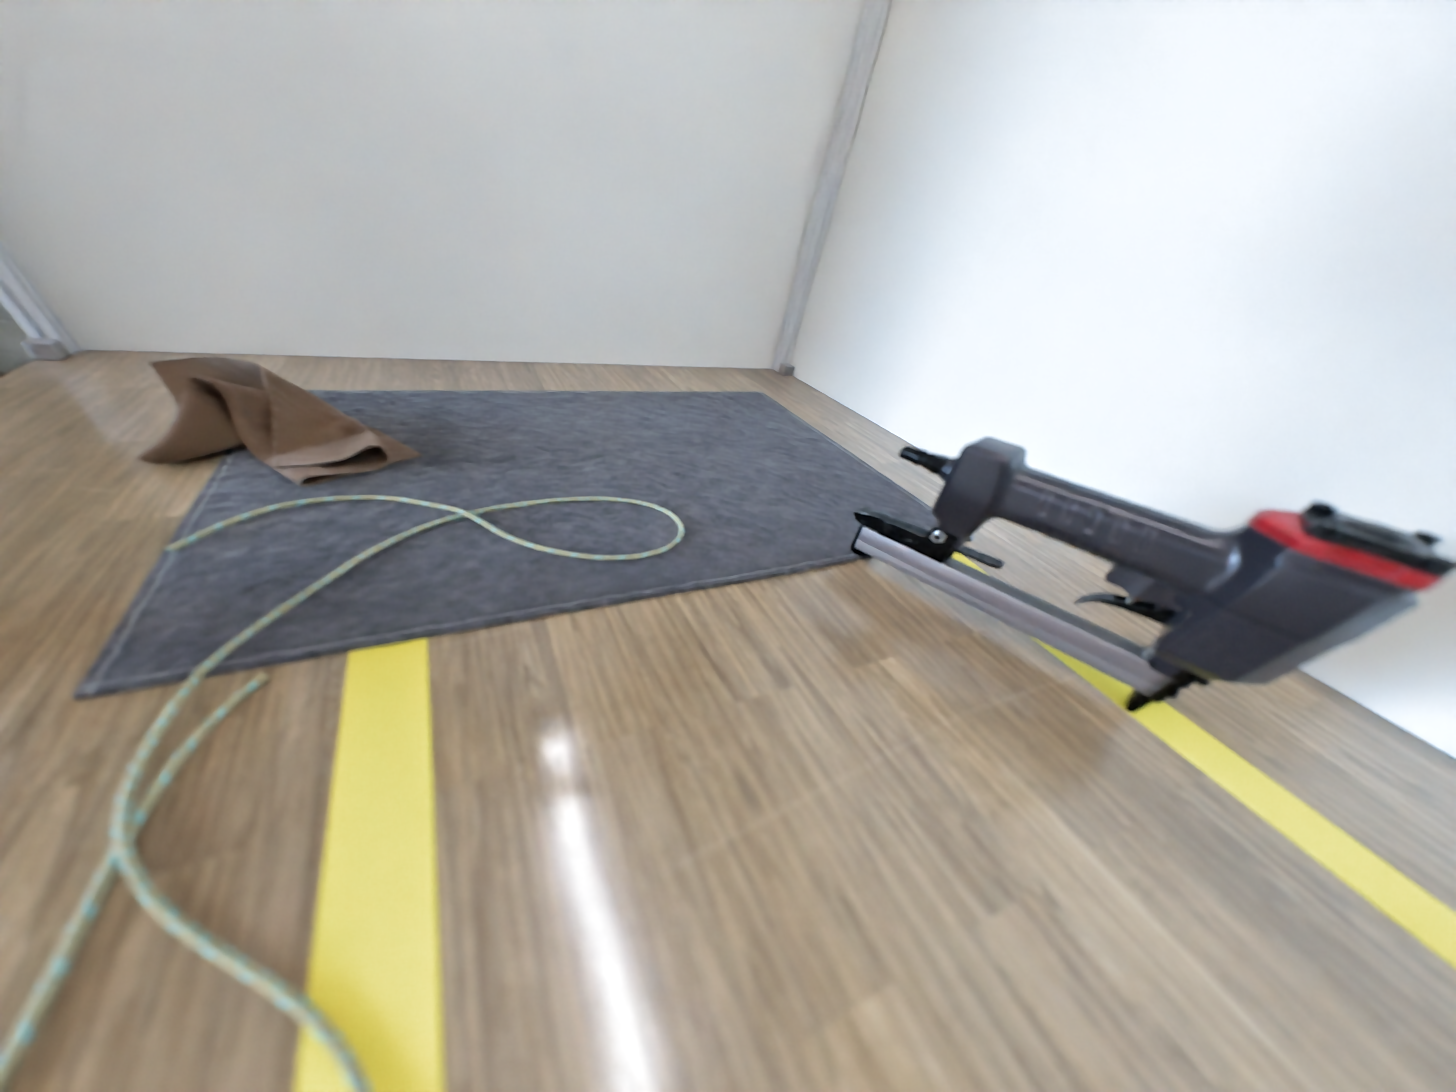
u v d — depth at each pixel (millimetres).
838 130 594
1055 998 167
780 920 174
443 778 197
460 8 426
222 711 204
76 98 384
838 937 172
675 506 393
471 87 461
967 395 528
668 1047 144
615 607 293
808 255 684
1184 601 238
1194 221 347
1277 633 213
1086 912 191
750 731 236
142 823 170
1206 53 327
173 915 150
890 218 574
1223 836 226
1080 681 298
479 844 180
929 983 165
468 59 448
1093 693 292
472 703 227
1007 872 199
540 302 612
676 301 677
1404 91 265
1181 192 350
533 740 216
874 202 590
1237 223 328
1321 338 306
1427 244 267
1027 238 446
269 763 192
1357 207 285
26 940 143
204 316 502
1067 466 451
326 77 424
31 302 437
